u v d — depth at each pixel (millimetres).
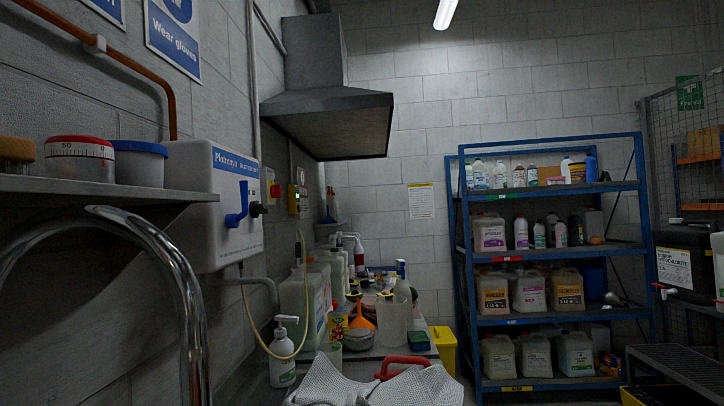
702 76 2058
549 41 2649
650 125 2490
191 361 279
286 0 1794
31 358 393
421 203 2672
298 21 1638
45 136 427
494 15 2677
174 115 671
